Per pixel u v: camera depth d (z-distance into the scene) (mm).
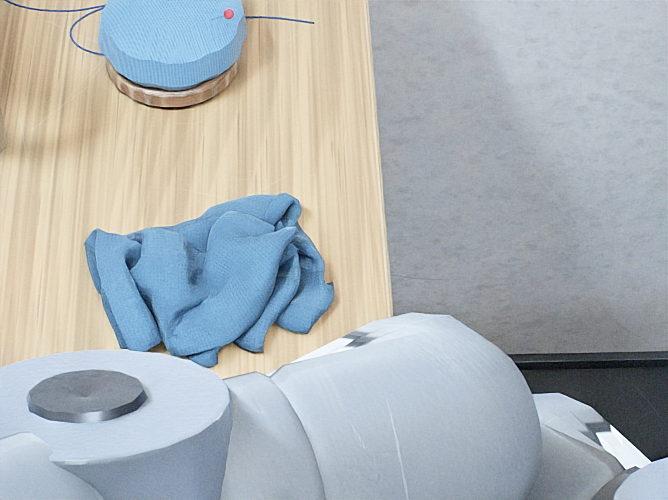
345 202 622
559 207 1085
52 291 586
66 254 597
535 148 1032
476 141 1024
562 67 970
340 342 95
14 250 597
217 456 79
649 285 1167
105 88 655
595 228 1106
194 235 588
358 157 637
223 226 583
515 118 1007
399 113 998
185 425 78
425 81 975
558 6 927
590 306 1185
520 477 90
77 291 586
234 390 84
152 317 567
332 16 691
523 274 1147
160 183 623
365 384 87
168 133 640
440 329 93
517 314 1189
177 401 81
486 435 88
